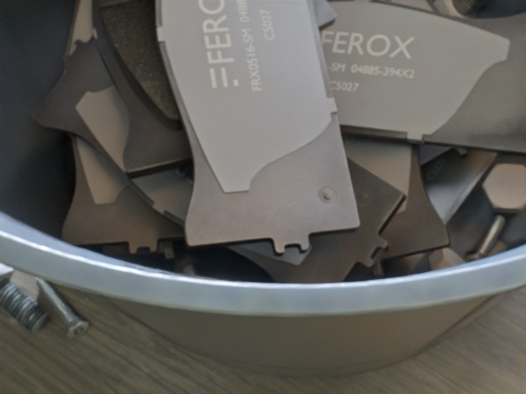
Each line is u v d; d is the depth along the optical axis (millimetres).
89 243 377
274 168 308
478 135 340
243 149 308
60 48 456
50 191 425
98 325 435
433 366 420
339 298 187
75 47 408
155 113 346
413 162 363
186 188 355
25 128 418
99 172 387
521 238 436
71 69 391
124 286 190
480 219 442
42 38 440
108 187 384
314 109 317
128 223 379
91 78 386
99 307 438
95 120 378
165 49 319
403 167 363
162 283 190
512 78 342
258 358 360
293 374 408
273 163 309
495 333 425
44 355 430
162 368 425
